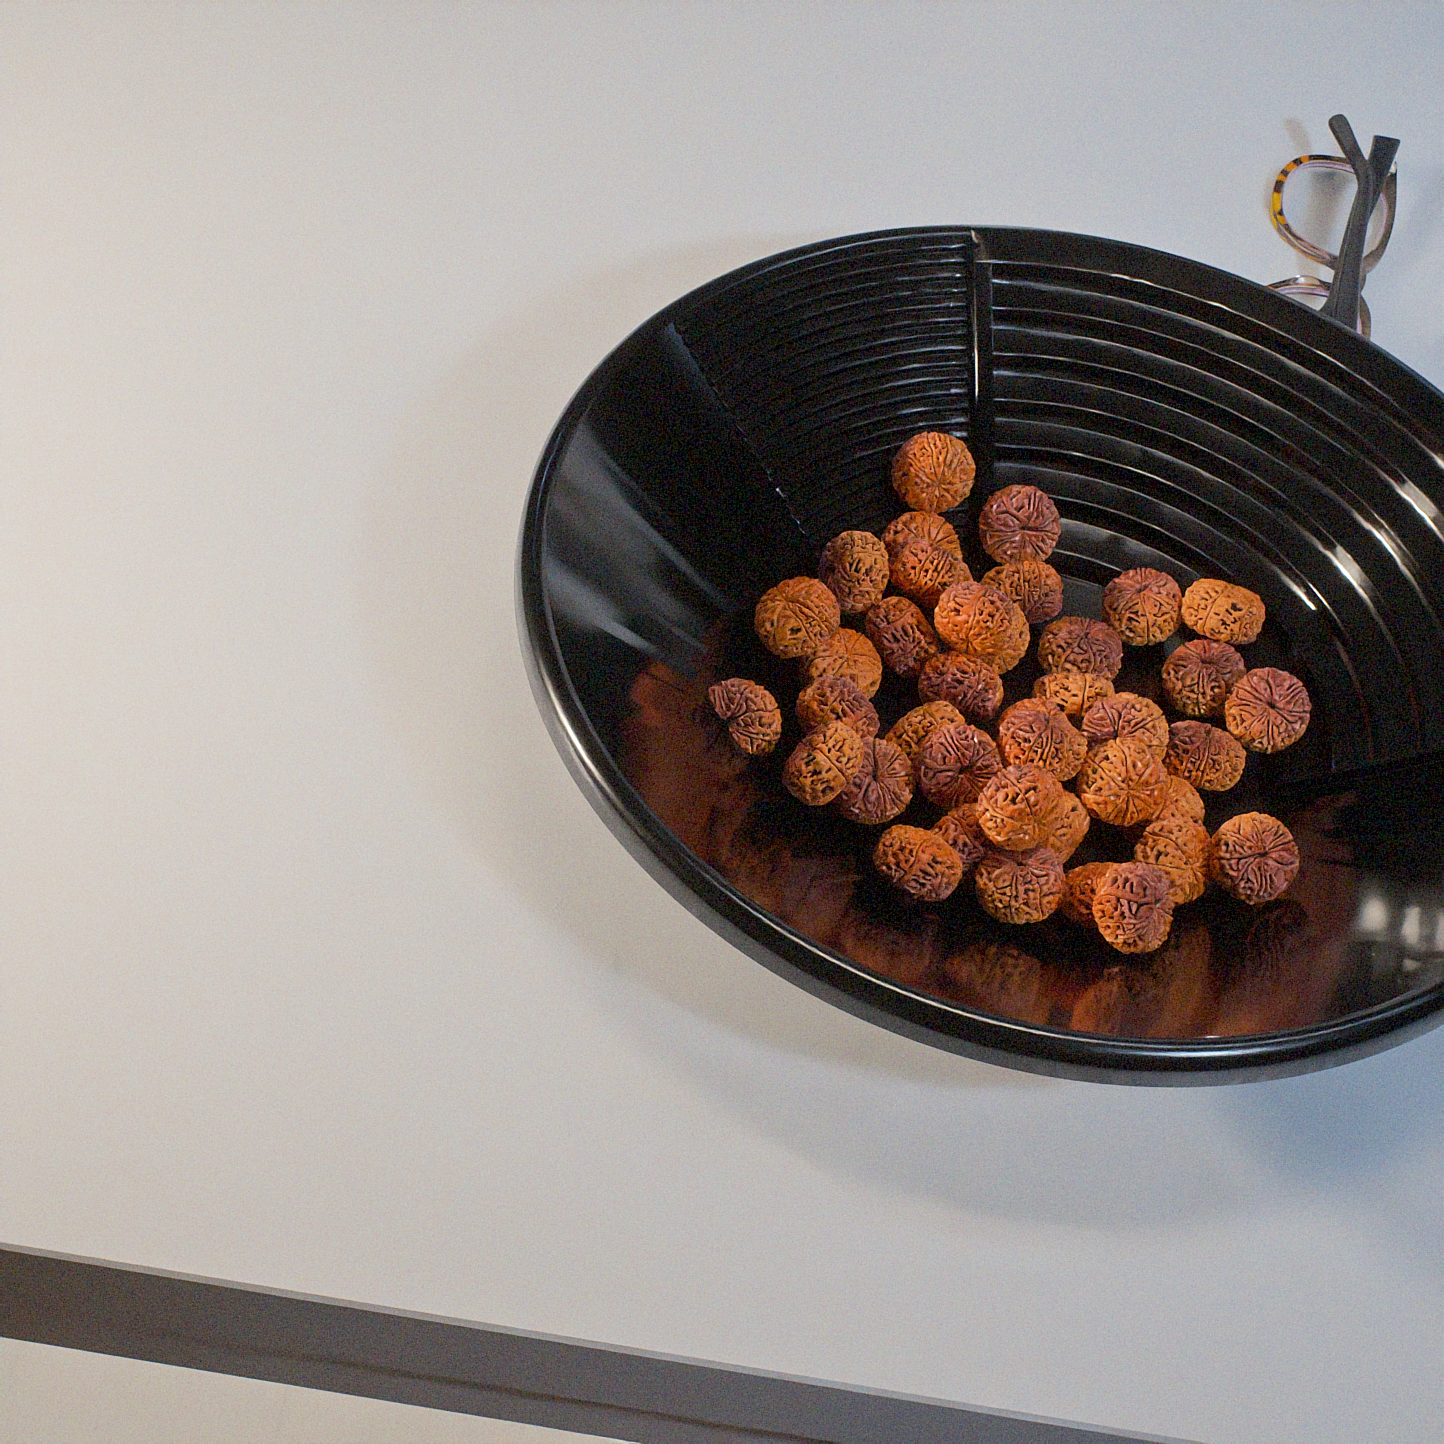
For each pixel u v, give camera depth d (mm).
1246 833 1065
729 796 1045
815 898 1011
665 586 1095
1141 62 1375
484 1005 1028
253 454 1164
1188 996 1008
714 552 1120
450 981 1032
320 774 1077
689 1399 975
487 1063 1015
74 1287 964
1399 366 1166
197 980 1020
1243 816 1069
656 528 1103
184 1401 1551
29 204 1229
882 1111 1024
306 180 1258
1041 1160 1020
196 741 1079
